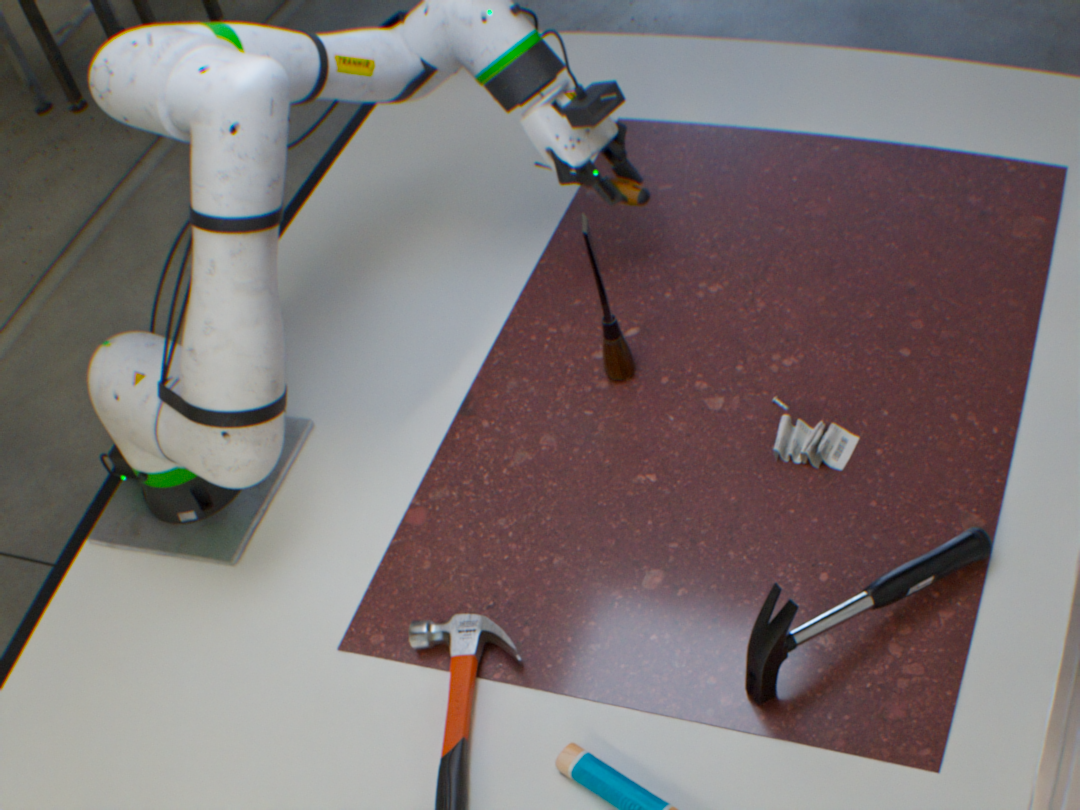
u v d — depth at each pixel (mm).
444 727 1586
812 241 1872
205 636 1713
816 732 1502
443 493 1752
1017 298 1762
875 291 1805
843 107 2023
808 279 1835
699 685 1554
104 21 3545
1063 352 1706
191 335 1477
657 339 1822
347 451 1822
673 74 2134
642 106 2099
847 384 1731
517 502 1724
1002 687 1491
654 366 1799
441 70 1678
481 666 1615
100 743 1663
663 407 1760
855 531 1619
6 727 1705
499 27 1603
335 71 1582
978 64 2038
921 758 1466
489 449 1775
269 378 1520
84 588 1793
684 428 1737
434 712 1598
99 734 1670
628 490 1703
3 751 1687
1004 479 1621
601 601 1630
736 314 1822
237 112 1303
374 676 1637
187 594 1752
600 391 1792
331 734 1608
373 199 2092
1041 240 1810
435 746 1576
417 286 1963
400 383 1867
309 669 1659
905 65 2060
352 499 1778
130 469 1811
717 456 1706
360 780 1572
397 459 1798
